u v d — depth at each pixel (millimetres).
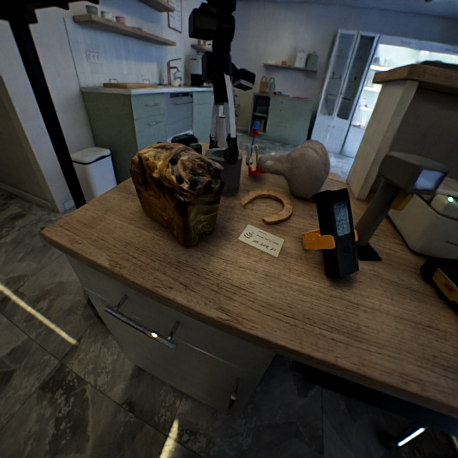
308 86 3860
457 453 537
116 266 294
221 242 363
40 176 1385
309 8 3208
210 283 289
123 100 1387
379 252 380
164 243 346
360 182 562
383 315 265
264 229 407
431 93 465
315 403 732
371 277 323
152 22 1968
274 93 3976
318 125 3861
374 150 506
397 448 568
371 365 211
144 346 517
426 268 317
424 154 539
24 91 1118
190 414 677
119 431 613
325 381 271
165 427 639
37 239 1288
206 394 561
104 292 410
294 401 735
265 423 674
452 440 558
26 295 955
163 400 702
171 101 1842
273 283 299
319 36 3370
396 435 591
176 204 285
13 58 1021
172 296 265
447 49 2618
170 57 2405
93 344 824
